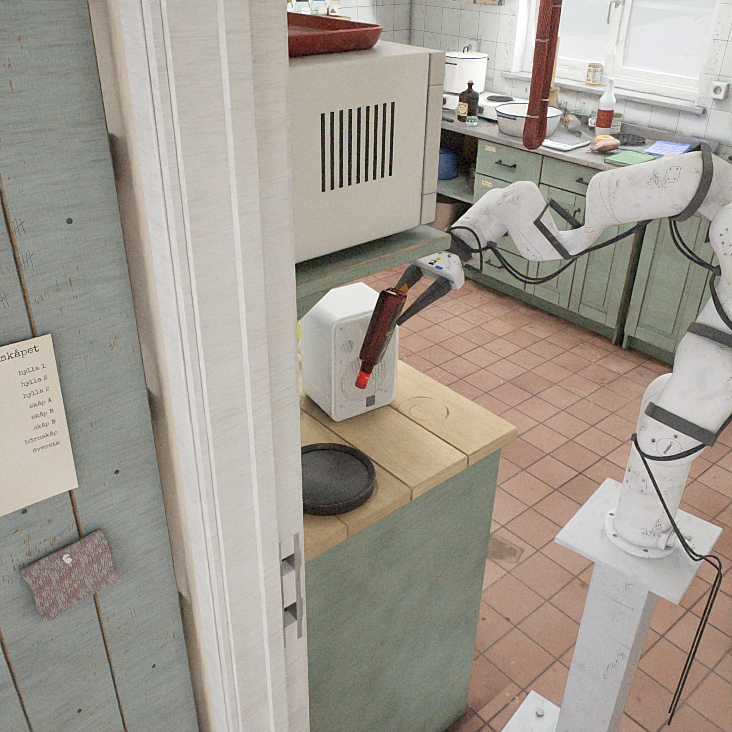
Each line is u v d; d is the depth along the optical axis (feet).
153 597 3.401
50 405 2.657
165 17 2.078
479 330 12.474
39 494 2.771
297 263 3.437
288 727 3.890
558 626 7.203
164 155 2.268
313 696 4.639
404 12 15.539
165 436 3.170
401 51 3.326
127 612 3.330
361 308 4.708
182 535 3.421
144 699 3.633
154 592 3.393
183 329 2.577
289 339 2.860
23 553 2.850
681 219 3.587
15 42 2.154
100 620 3.255
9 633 2.952
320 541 4.008
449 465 4.589
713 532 4.350
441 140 15.172
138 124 2.336
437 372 11.271
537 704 6.427
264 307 2.663
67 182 2.410
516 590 7.585
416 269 4.225
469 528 5.129
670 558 4.163
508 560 7.943
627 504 4.151
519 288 13.175
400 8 15.430
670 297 11.024
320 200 3.245
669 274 10.918
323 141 3.129
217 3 2.140
